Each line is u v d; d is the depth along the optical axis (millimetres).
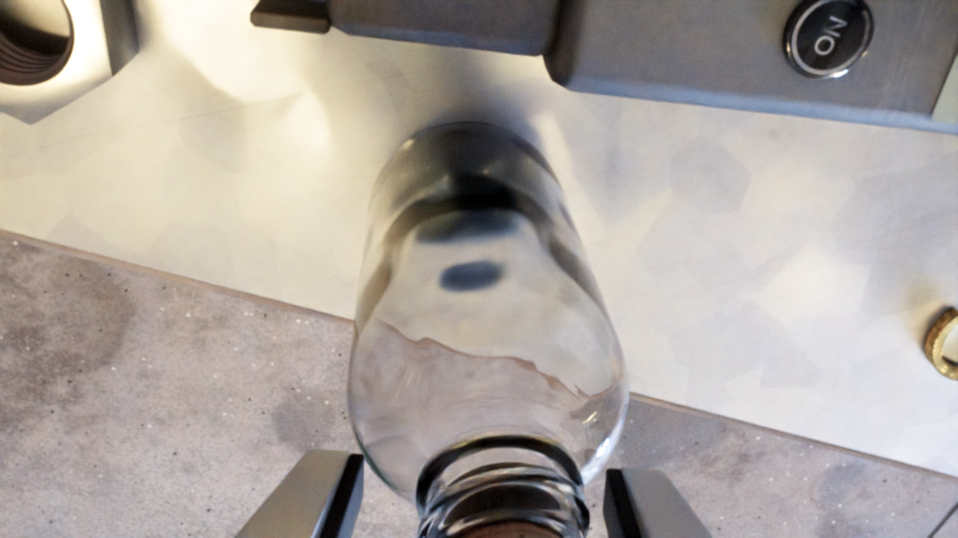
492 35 139
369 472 1374
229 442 1326
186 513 1396
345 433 1331
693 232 179
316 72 157
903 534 1522
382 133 164
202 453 1334
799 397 203
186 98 158
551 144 167
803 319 192
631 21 137
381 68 157
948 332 192
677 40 139
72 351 1224
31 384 1249
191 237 172
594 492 1426
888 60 142
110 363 1239
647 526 96
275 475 1366
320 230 173
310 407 1301
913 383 203
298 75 157
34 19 149
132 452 1325
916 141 171
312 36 154
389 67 157
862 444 212
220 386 1271
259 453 1341
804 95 145
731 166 171
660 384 199
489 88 160
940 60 143
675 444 1382
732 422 208
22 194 166
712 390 200
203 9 150
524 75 160
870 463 1429
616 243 179
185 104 159
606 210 175
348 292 181
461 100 161
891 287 189
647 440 1374
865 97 146
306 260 177
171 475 1353
